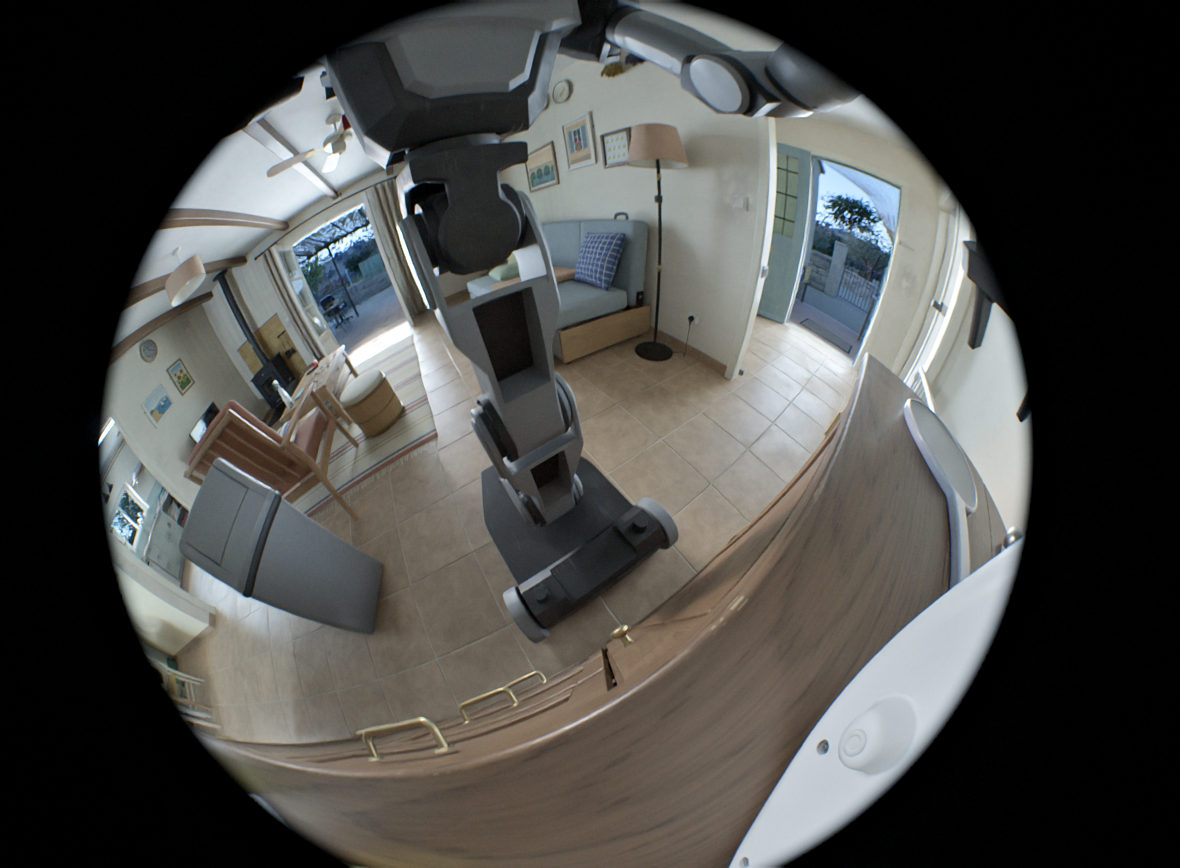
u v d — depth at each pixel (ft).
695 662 0.229
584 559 2.432
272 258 4.281
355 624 2.183
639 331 5.986
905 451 0.316
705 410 4.361
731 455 3.683
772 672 0.189
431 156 0.387
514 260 7.514
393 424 5.182
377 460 4.567
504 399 1.291
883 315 3.115
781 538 0.325
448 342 7.676
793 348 5.660
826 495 0.324
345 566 2.366
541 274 0.993
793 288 5.582
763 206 2.070
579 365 5.650
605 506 2.850
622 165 3.419
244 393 6.378
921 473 0.260
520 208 0.760
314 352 8.477
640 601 2.617
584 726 0.197
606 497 2.919
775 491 3.158
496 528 2.824
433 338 8.234
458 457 4.337
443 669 2.231
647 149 2.120
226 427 1.467
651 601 2.596
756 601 0.258
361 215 10.118
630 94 1.663
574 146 3.709
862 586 0.206
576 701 0.476
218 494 0.961
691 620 0.666
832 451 0.393
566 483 2.242
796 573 0.264
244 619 2.045
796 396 4.372
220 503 0.958
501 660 2.322
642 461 3.839
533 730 0.231
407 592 2.884
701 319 4.694
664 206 3.559
